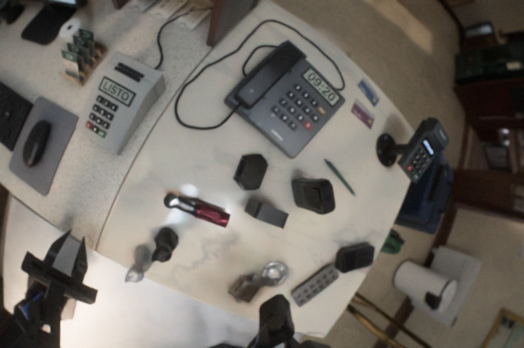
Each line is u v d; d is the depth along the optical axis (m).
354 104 0.505
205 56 0.395
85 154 0.365
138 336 0.572
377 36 1.287
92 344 0.531
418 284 1.481
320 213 0.405
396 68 1.392
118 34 0.320
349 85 0.492
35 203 0.342
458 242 1.749
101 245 0.409
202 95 0.410
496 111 1.314
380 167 0.564
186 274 0.473
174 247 0.404
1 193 0.787
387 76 1.378
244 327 0.661
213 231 0.472
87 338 0.523
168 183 0.428
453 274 1.533
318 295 0.583
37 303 0.201
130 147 0.392
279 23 0.412
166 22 0.336
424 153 0.419
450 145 1.776
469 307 1.308
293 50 0.351
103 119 0.329
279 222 0.414
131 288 0.543
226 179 0.459
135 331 0.566
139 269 0.349
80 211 0.383
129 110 0.328
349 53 1.254
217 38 0.368
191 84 0.399
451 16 1.613
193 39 0.374
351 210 0.559
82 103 0.338
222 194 0.462
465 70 1.455
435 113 1.622
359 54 1.276
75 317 0.503
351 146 0.525
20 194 0.322
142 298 0.556
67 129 0.337
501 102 1.141
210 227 0.468
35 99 0.289
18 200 0.396
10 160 0.293
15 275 0.415
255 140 0.459
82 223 0.388
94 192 0.386
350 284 0.611
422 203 0.717
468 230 1.668
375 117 0.532
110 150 0.361
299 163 0.495
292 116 0.431
